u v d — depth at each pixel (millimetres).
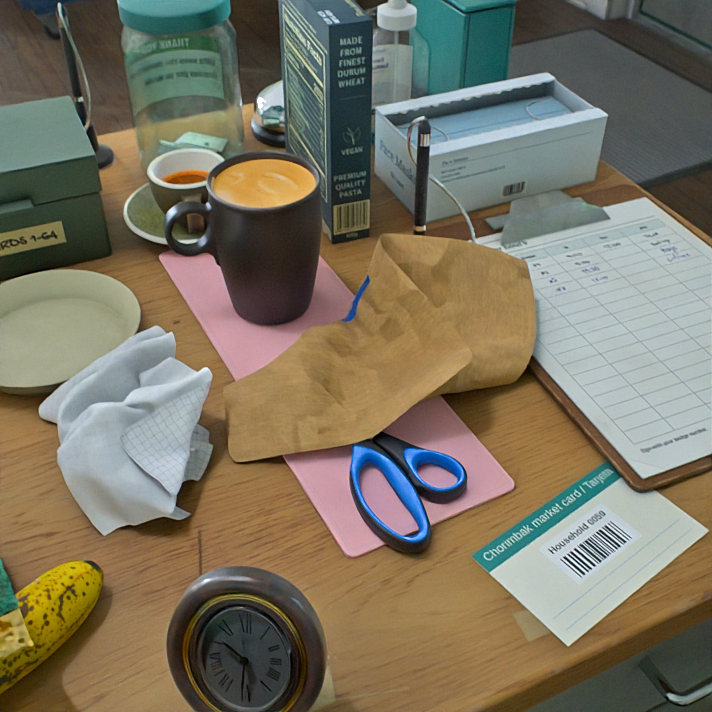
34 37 3050
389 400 616
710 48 2942
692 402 641
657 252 781
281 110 912
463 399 652
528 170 836
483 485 589
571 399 643
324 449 612
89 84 2779
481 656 500
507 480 592
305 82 766
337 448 613
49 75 2827
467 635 510
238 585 423
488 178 822
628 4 3166
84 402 602
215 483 593
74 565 512
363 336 689
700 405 639
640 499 582
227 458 609
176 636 440
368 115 732
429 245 695
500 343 655
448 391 634
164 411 576
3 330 705
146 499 547
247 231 643
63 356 682
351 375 649
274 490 589
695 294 737
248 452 605
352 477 579
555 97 902
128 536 561
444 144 795
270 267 662
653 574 539
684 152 2453
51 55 2940
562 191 867
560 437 625
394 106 850
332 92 709
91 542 557
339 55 693
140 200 825
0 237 733
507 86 882
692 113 2627
